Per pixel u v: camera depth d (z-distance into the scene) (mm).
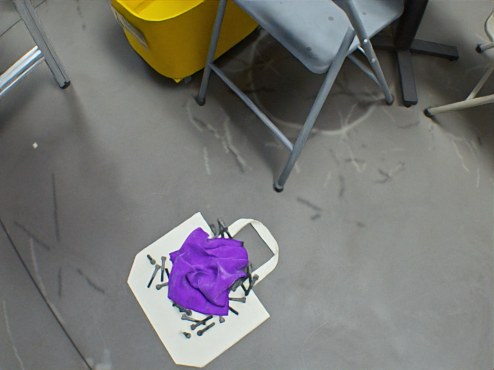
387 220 1294
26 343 1170
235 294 1215
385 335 1166
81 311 1210
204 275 1197
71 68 1544
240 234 1290
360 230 1285
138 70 1525
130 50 1563
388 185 1336
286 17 1045
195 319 1181
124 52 1560
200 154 1391
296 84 1483
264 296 1220
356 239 1275
